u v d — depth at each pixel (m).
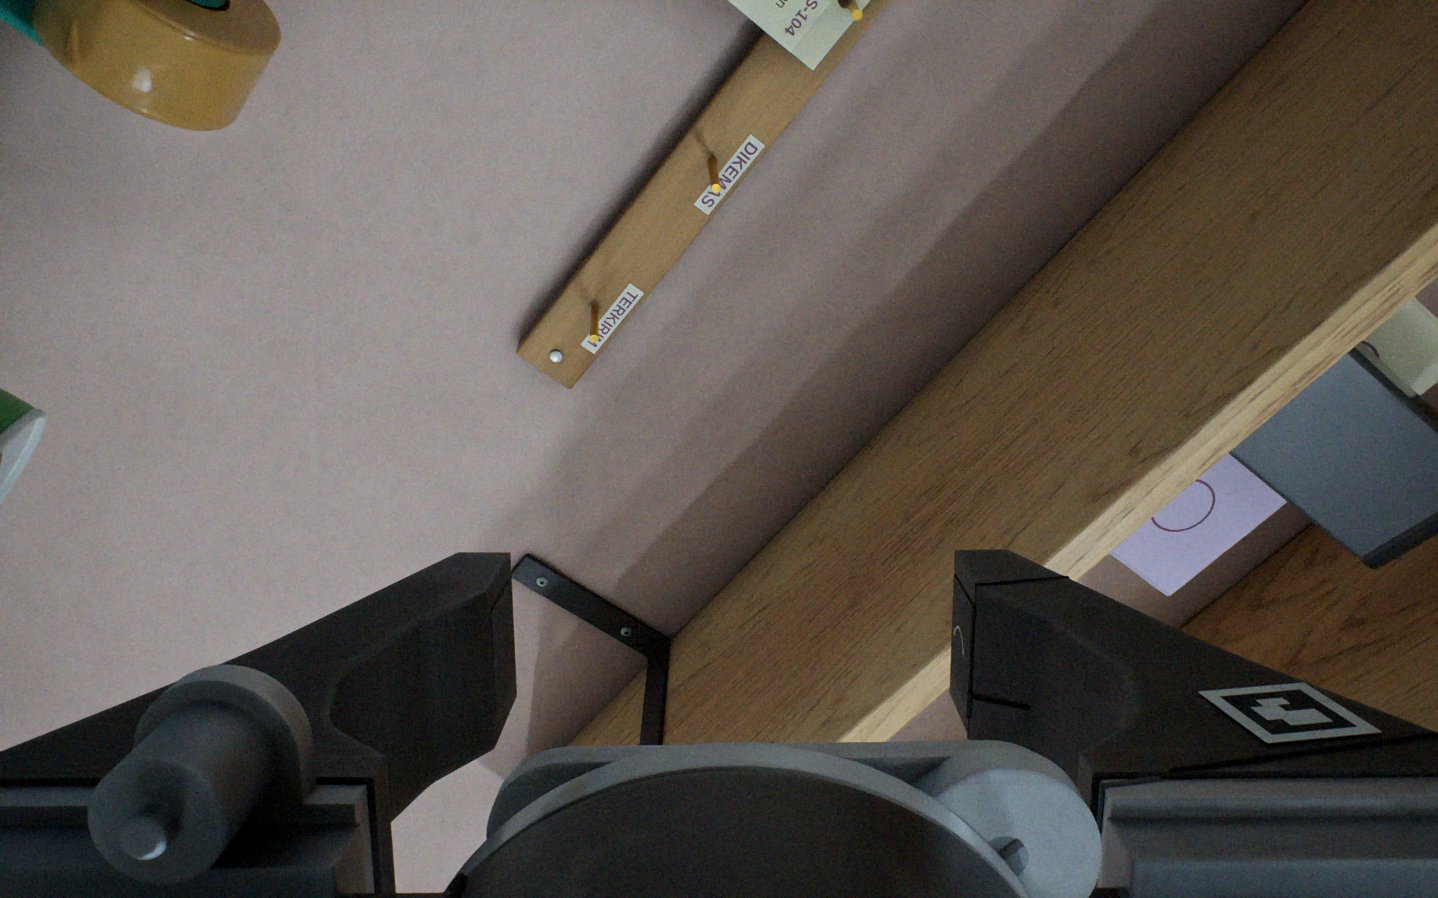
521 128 0.655
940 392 0.713
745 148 0.646
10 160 0.665
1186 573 0.674
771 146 0.660
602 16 0.624
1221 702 0.138
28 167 0.667
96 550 0.805
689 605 0.829
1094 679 0.156
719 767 0.091
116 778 0.104
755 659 0.717
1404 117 0.502
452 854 0.963
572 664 0.857
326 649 0.156
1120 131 0.655
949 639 0.563
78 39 0.508
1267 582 0.794
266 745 0.115
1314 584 0.761
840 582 0.683
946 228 0.685
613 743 0.824
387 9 0.622
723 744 0.095
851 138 0.658
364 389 0.740
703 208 0.664
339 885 0.112
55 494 0.781
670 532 0.797
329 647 0.156
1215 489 0.645
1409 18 0.538
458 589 0.179
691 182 0.656
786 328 0.718
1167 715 0.135
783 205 0.678
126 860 0.105
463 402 0.745
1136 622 0.164
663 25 0.626
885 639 0.609
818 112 0.650
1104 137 0.657
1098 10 0.622
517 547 0.803
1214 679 0.145
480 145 0.660
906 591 0.618
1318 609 0.747
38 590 0.823
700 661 0.781
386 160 0.664
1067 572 0.539
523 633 0.842
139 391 0.741
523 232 0.686
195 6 0.527
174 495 0.782
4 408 0.300
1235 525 0.657
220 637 0.845
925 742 0.103
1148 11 0.622
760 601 0.757
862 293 0.706
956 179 0.670
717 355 0.728
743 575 0.802
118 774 0.104
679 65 0.637
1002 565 0.190
